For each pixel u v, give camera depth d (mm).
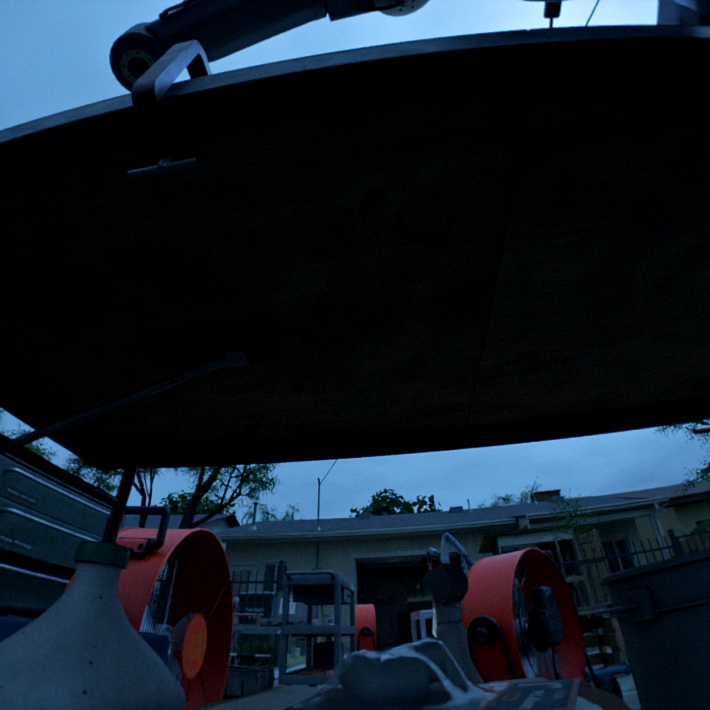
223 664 1183
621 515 8509
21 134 314
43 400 741
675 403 812
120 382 690
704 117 339
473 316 568
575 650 1579
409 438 874
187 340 598
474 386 724
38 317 549
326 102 339
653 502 8343
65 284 500
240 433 857
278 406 763
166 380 600
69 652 237
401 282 513
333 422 821
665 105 334
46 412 781
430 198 417
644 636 353
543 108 342
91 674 232
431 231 451
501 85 328
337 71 289
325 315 560
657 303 553
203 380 687
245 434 861
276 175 393
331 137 364
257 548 10514
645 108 337
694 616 316
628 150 371
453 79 294
